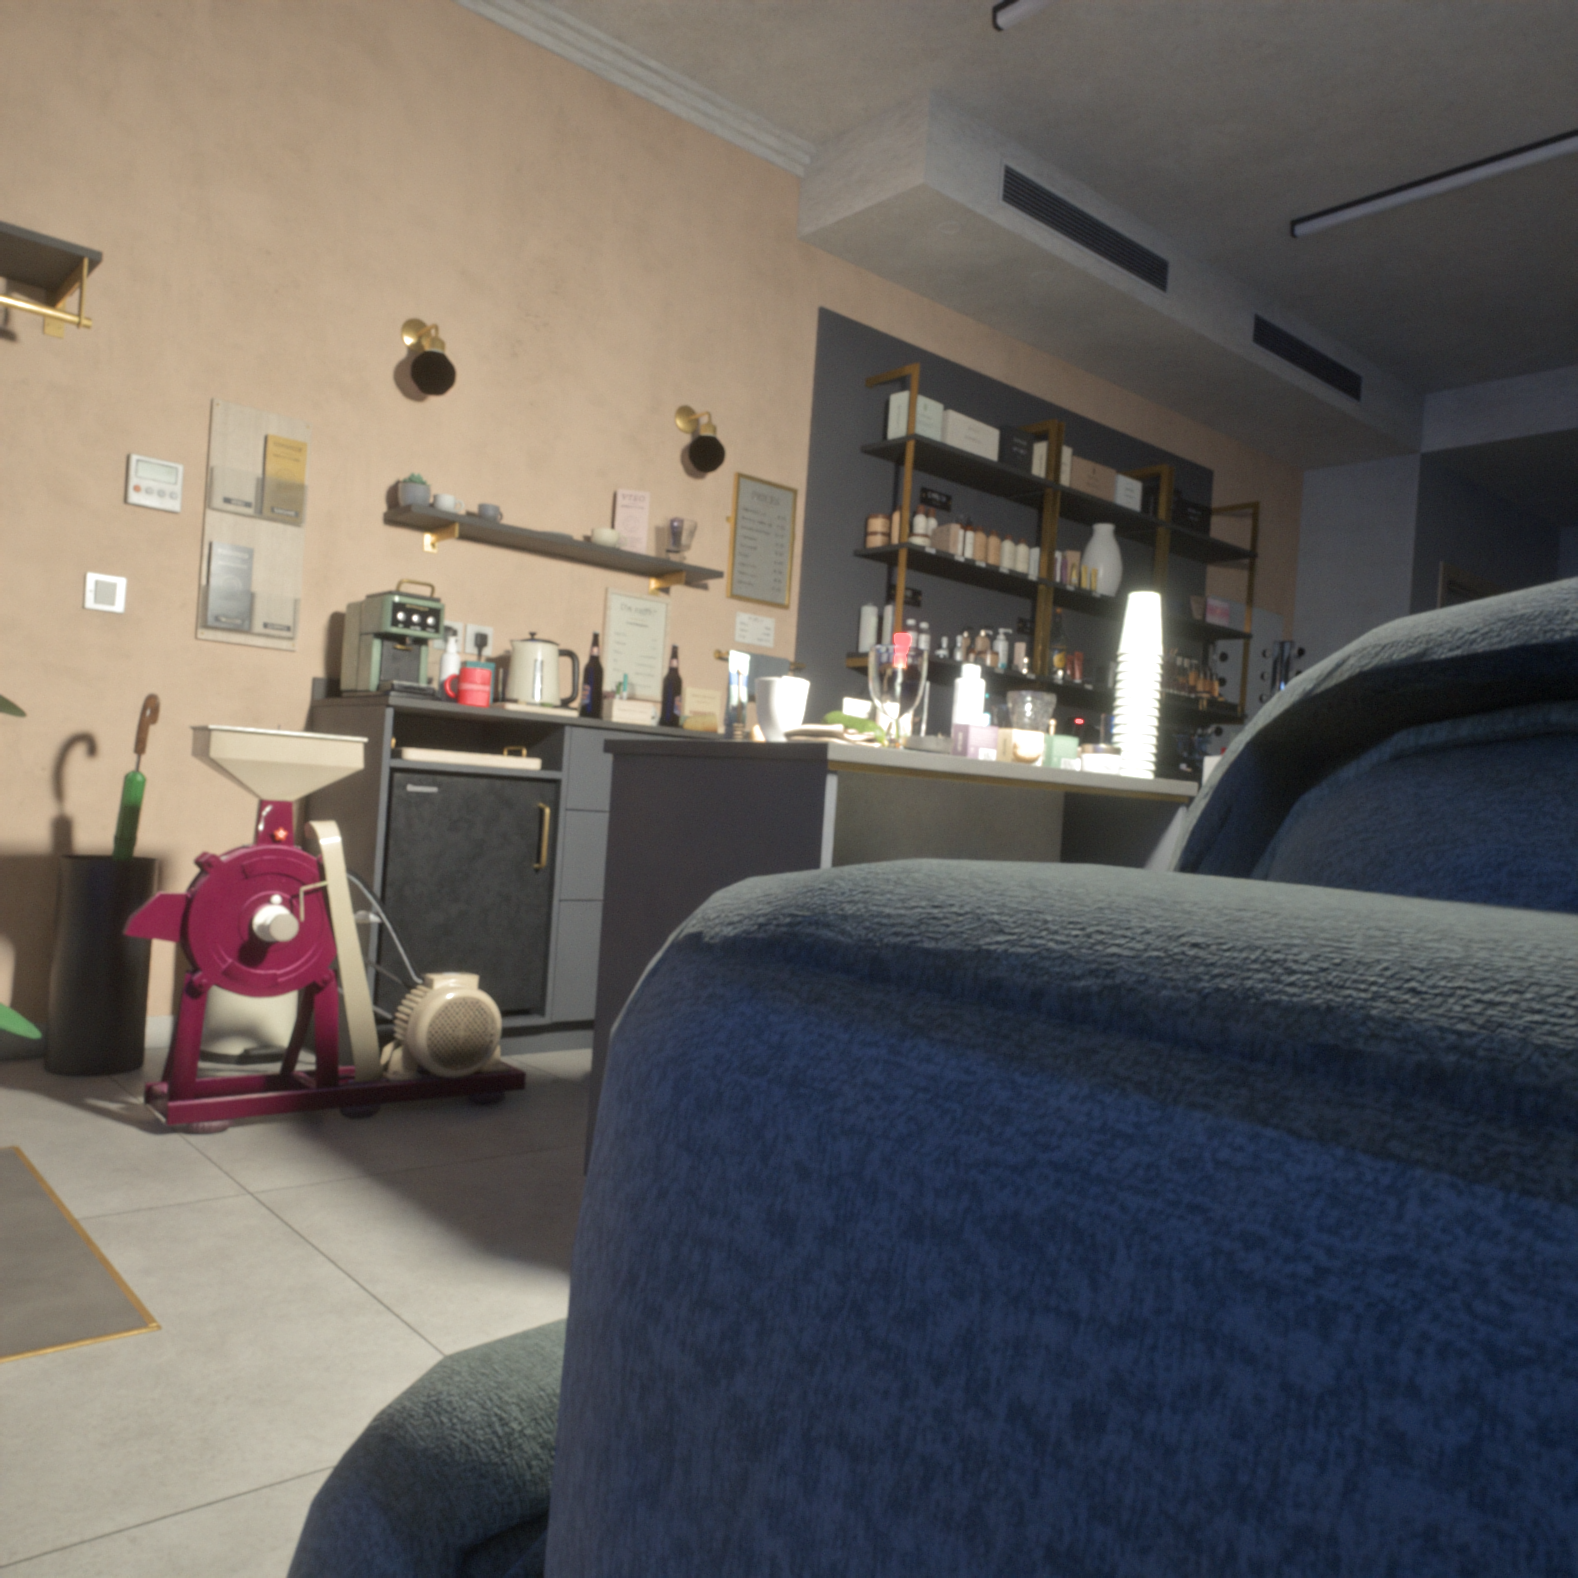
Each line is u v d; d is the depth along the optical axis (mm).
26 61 2880
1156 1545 108
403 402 3486
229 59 3159
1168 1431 109
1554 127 3927
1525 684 226
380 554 3461
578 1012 3381
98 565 3014
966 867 185
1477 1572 91
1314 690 256
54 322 2929
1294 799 283
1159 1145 122
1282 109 3920
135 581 3067
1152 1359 112
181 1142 2382
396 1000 3047
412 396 3502
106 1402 1412
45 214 2915
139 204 3040
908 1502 127
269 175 3231
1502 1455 92
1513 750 228
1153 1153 121
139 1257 1824
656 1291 165
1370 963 124
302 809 3352
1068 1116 130
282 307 3265
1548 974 114
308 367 3314
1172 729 5827
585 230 3836
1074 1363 117
